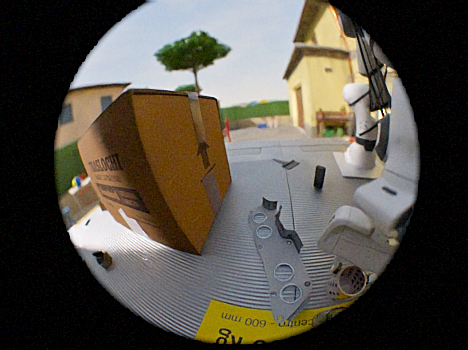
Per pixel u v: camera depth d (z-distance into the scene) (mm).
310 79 2925
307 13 2474
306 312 87
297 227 273
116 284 115
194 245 226
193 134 270
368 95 287
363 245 92
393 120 69
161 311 97
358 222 101
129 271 165
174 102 201
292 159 654
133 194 186
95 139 158
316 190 385
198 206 269
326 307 80
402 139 56
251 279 176
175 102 204
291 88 5786
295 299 118
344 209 138
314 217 286
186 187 233
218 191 389
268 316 99
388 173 78
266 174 554
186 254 241
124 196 202
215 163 387
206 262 221
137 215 221
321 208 307
